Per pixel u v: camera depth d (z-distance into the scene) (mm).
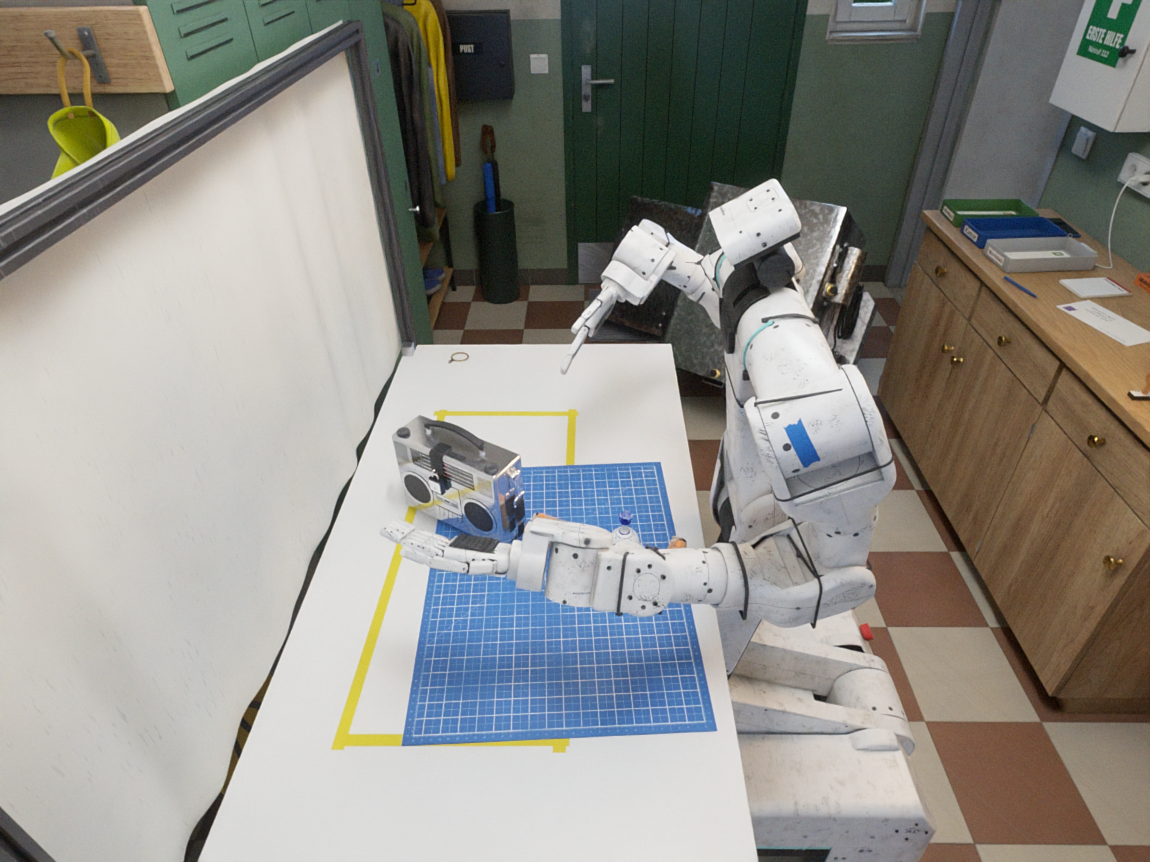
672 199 3713
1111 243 2241
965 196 3571
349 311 1505
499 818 944
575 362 1837
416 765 1002
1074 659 1776
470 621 1193
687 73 3358
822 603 982
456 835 928
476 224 3637
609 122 3491
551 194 3711
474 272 3975
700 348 2751
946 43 3251
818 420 812
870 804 1372
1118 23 1999
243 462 1051
